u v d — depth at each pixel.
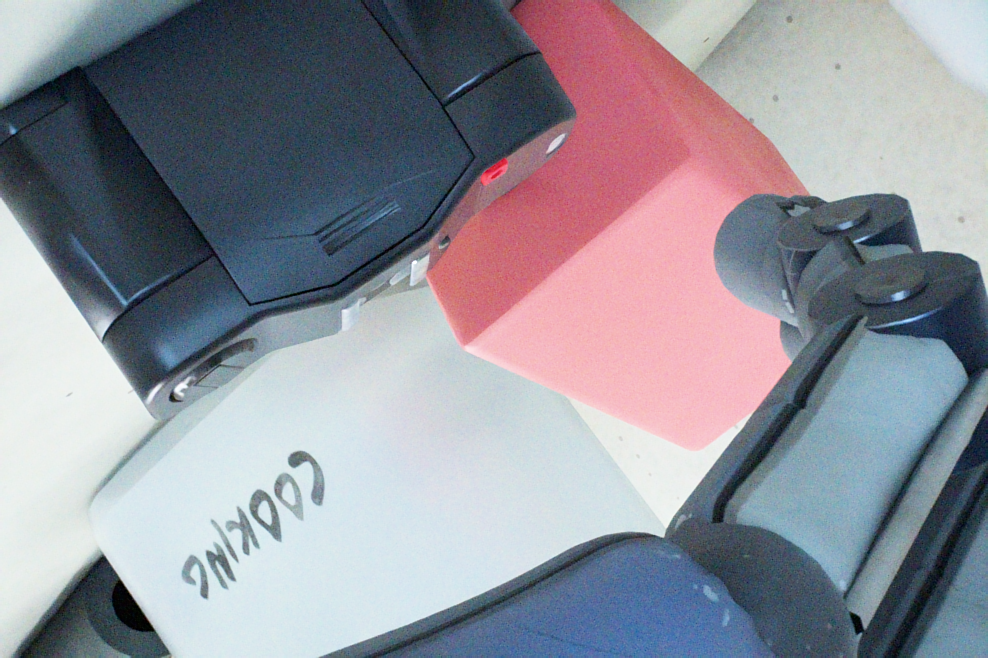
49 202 0.255
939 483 0.098
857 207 0.133
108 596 0.632
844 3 0.549
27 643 0.700
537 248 0.351
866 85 0.556
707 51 0.563
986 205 0.540
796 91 0.579
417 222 0.265
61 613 0.652
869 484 0.096
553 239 0.349
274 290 0.258
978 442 0.111
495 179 0.279
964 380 0.107
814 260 0.128
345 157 0.262
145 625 0.633
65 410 0.431
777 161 0.442
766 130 0.596
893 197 0.134
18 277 0.327
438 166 0.267
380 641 0.082
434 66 0.269
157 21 0.269
